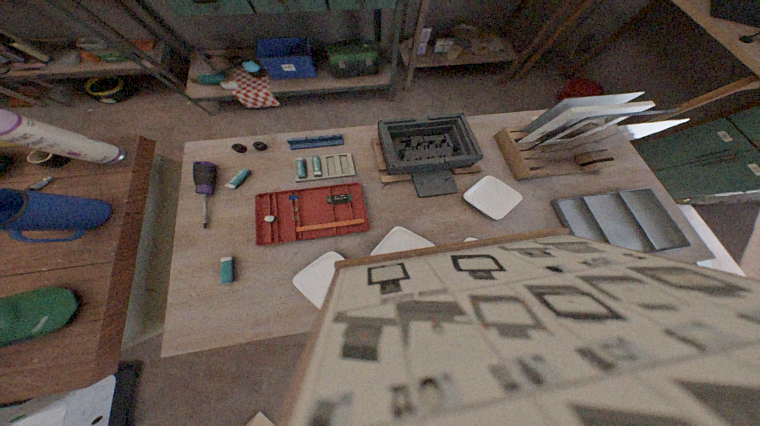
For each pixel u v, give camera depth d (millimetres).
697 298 136
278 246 332
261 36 1361
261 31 1329
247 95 1298
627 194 388
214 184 364
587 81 1552
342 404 96
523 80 1696
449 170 385
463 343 122
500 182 369
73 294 260
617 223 366
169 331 286
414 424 85
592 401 85
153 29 1232
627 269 181
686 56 1147
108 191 312
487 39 1515
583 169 393
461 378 101
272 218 324
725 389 84
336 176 370
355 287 206
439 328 137
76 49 1214
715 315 121
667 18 1183
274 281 314
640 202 383
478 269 214
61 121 1375
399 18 953
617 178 404
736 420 74
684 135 1064
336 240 339
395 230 330
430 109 1547
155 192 368
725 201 1181
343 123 1468
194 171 339
